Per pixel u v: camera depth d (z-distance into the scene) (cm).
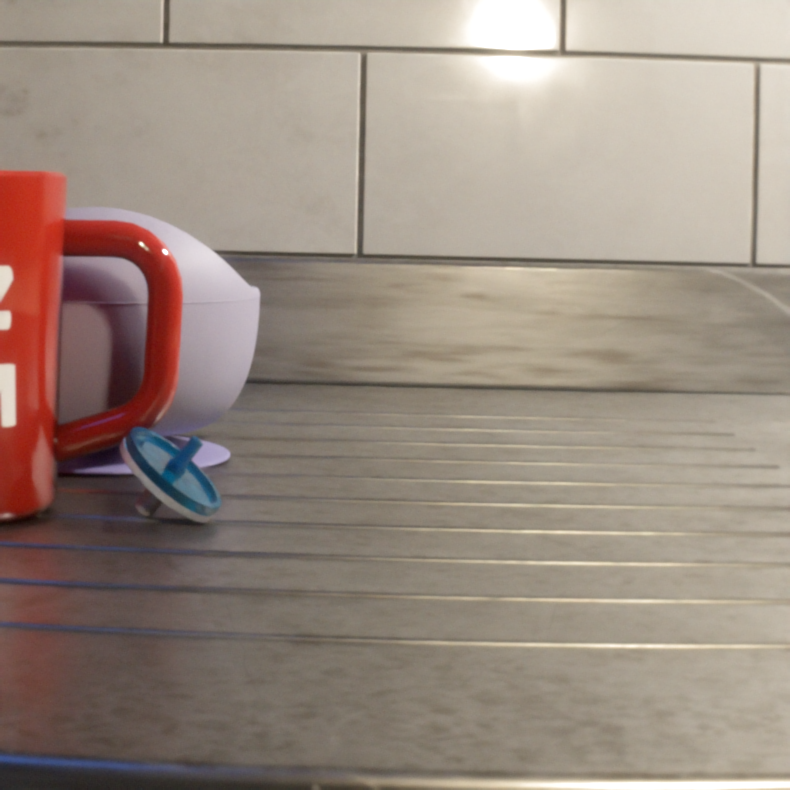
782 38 90.9
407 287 91.0
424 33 92.1
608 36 91.5
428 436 73.1
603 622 41.5
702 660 37.9
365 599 43.7
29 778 30.8
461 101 92.1
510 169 92.0
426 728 33.0
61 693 34.8
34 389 52.1
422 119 92.2
